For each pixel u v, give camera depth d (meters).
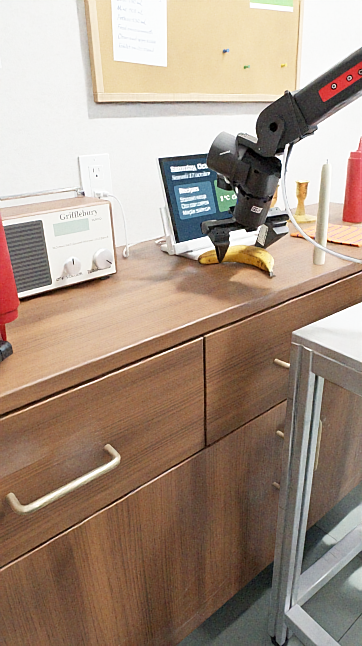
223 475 0.764
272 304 0.704
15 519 0.513
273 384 0.777
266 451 0.832
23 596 0.557
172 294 0.704
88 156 0.889
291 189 1.328
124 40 0.854
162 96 0.940
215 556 0.832
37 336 0.581
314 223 1.141
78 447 0.541
